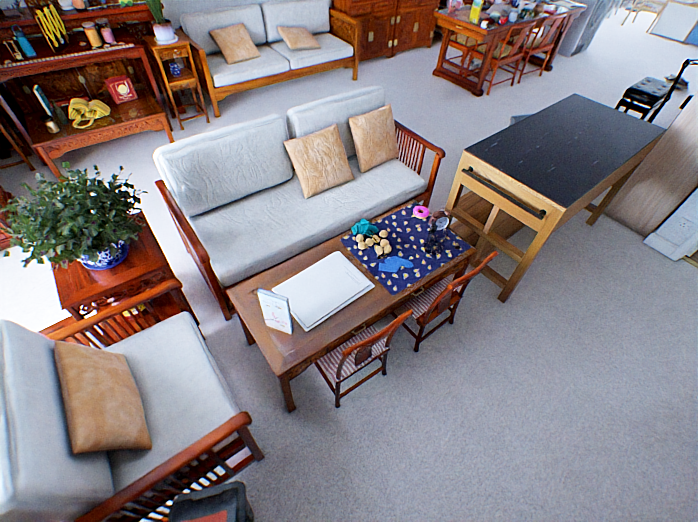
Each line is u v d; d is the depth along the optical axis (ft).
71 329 5.336
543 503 5.761
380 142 9.113
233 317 7.817
